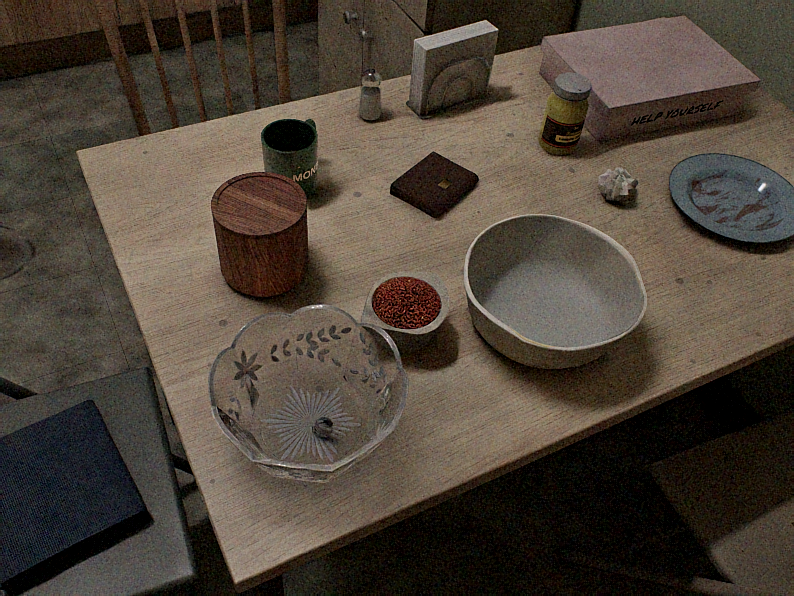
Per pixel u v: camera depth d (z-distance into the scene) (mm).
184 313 1006
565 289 1061
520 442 907
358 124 1302
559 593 1537
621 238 1154
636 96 1279
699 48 1396
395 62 1898
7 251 2059
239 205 975
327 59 2314
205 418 902
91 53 2648
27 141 2370
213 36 2812
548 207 1190
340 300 1037
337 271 1073
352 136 1279
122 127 2445
